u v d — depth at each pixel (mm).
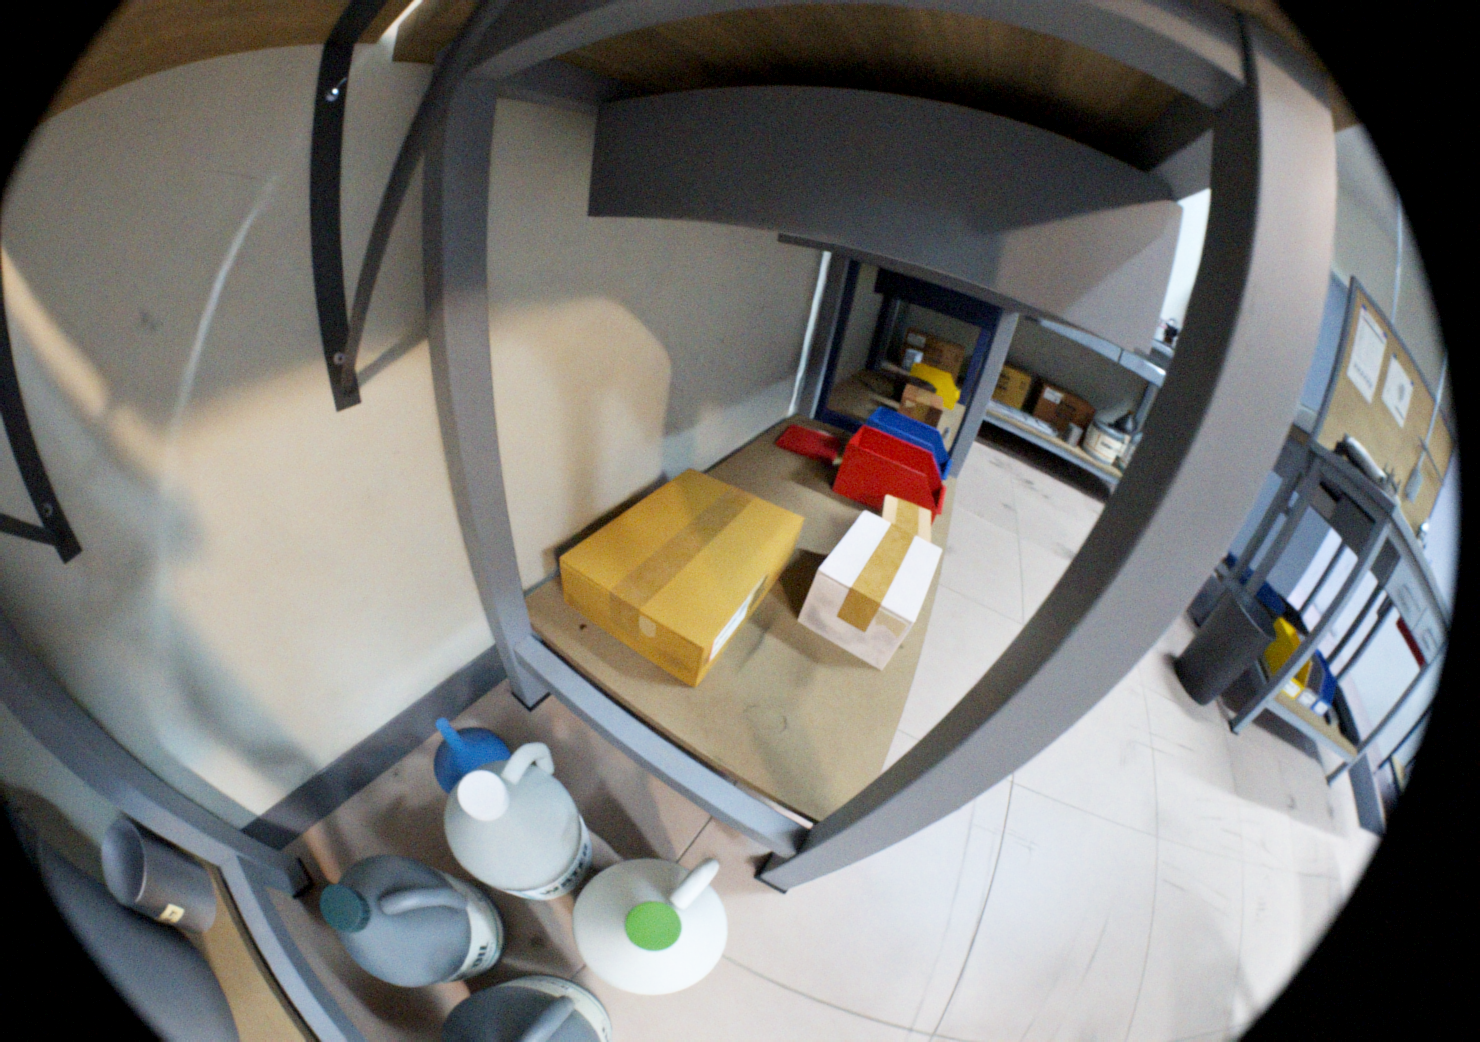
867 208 238
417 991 219
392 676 465
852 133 216
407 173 127
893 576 572
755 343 987
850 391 1631
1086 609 125
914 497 852
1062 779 550
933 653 837
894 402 1616
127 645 133
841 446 1175
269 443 257
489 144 247
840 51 192
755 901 427
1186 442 83
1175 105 59
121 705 115
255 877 180
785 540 646
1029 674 150
